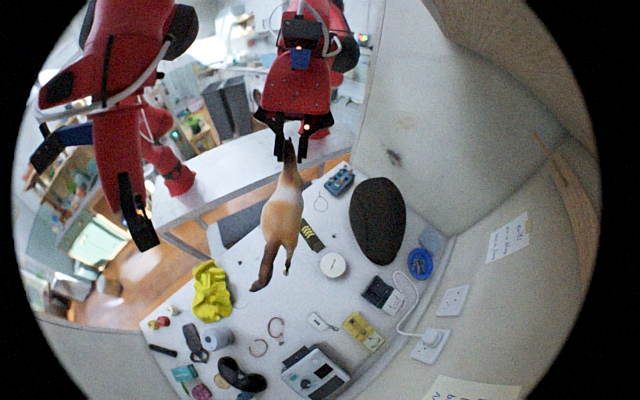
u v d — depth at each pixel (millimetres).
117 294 841
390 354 271
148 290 1003
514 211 189
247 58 2455
